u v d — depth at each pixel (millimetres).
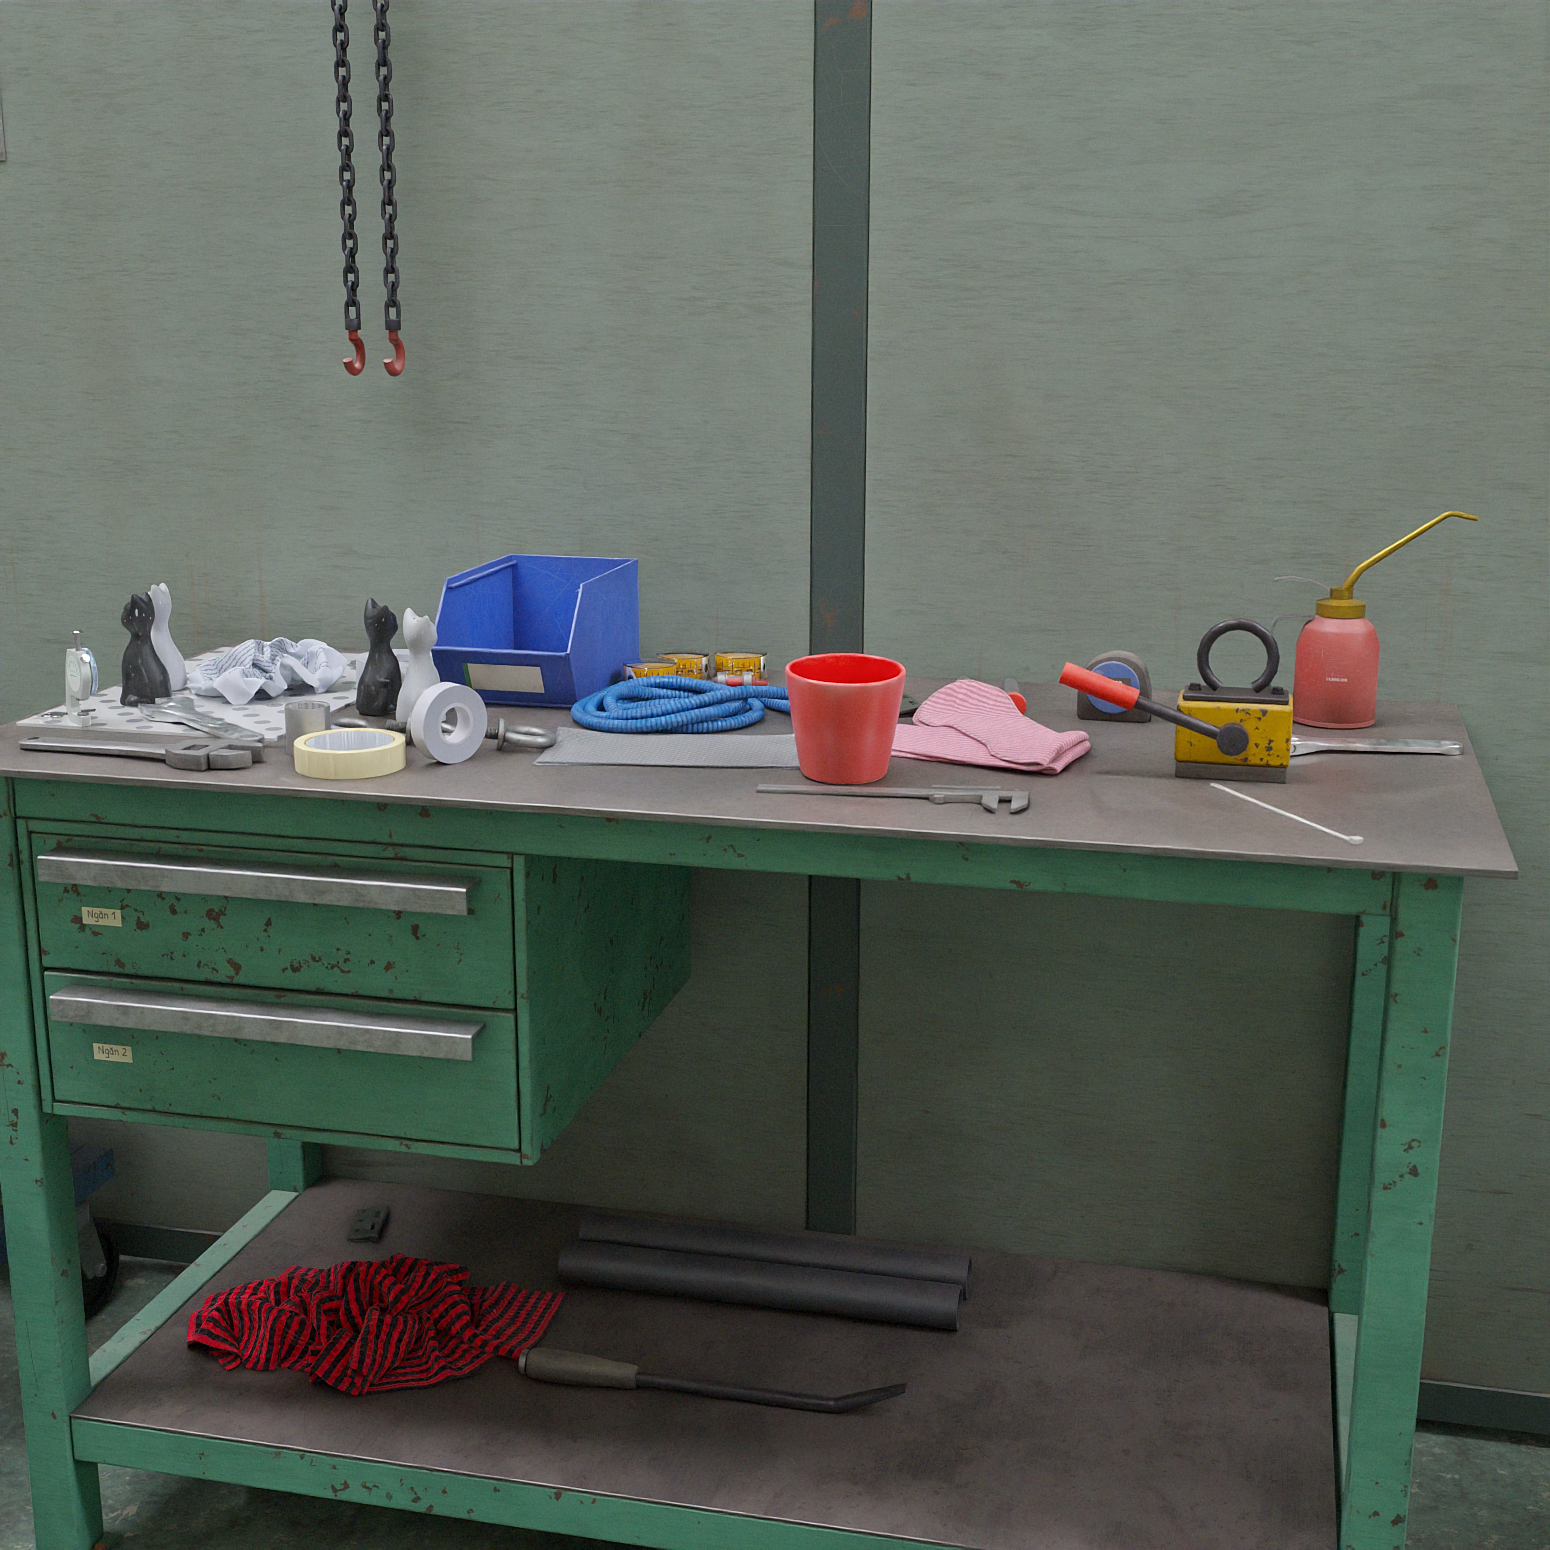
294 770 1843
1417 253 2045
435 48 2228
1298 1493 1931
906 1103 2394
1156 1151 2336
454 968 1832
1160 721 2049
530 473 2318
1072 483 2179
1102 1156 2353
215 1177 2646
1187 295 2106
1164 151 2078
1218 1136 2314
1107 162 2093
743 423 2247
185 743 1877
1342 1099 2242
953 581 2234
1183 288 2105
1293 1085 2279
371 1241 2419
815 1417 2055
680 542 2296
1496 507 2084
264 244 2327
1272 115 2046
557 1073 1911
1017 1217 2396
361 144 2273
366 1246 2406
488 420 2315
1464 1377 2314
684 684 2117
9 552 2499
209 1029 1867
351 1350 2129
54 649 2516
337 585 2407
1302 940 2238
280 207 2312
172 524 2438
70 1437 2063
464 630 2174
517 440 2312
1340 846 1615
